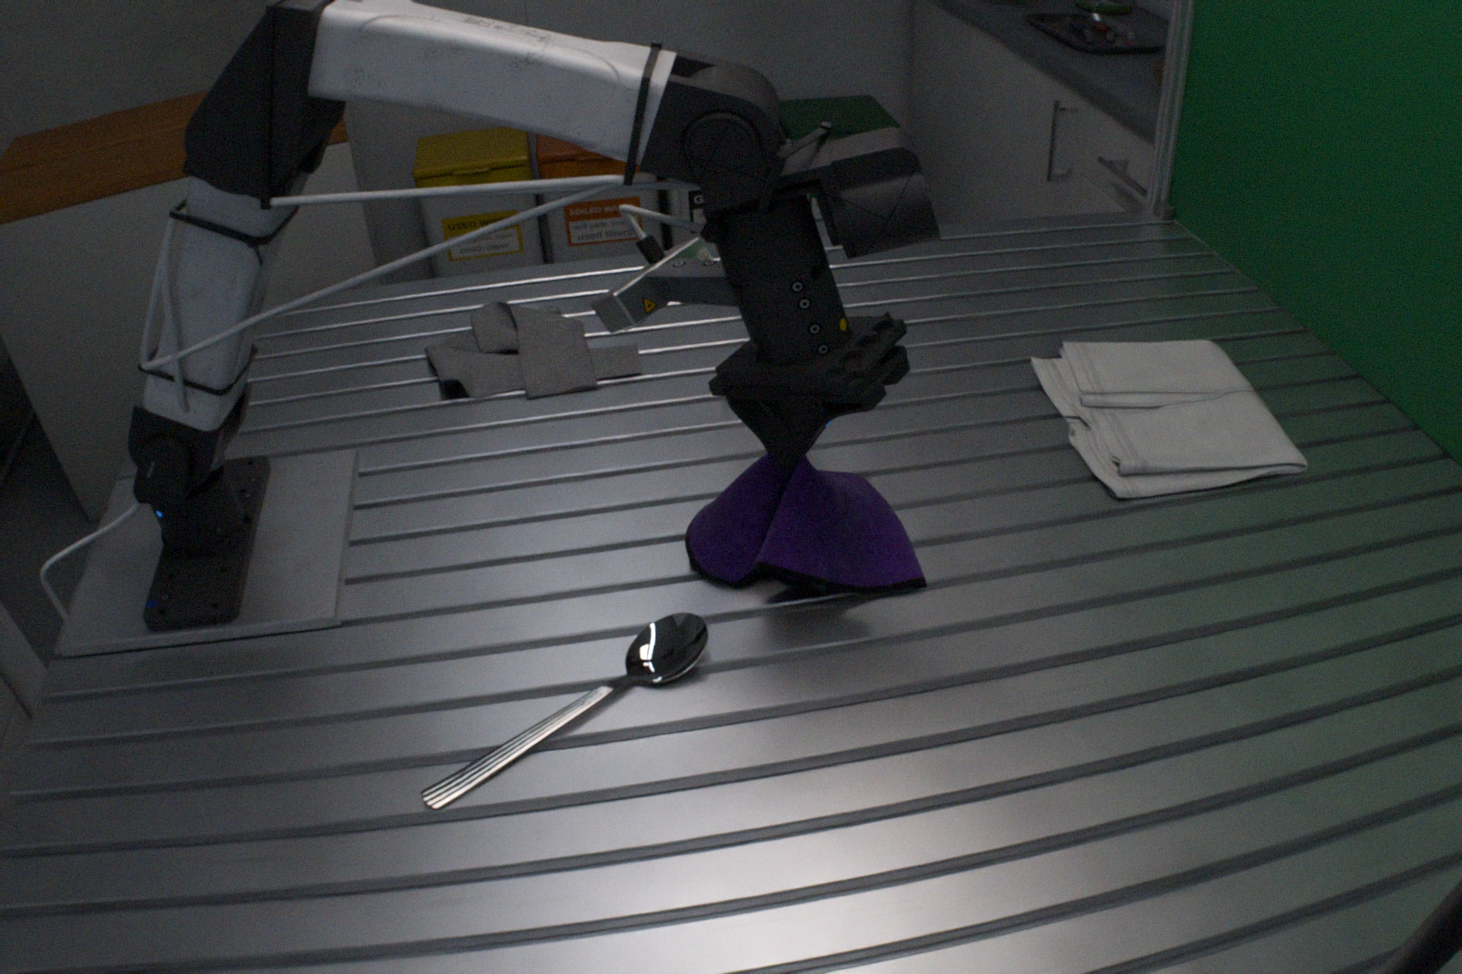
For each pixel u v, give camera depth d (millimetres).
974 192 2488
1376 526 812
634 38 2571
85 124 2183
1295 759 630
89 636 698
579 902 560
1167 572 775
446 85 550
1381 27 855
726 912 568
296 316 1108
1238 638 719
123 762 622
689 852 602
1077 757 641
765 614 758
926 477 871
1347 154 950
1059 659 713
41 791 597
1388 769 618
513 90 554
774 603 755
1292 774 621
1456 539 796
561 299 1131
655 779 631
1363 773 617
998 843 591
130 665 693
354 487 854
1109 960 525
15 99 3265
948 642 723
